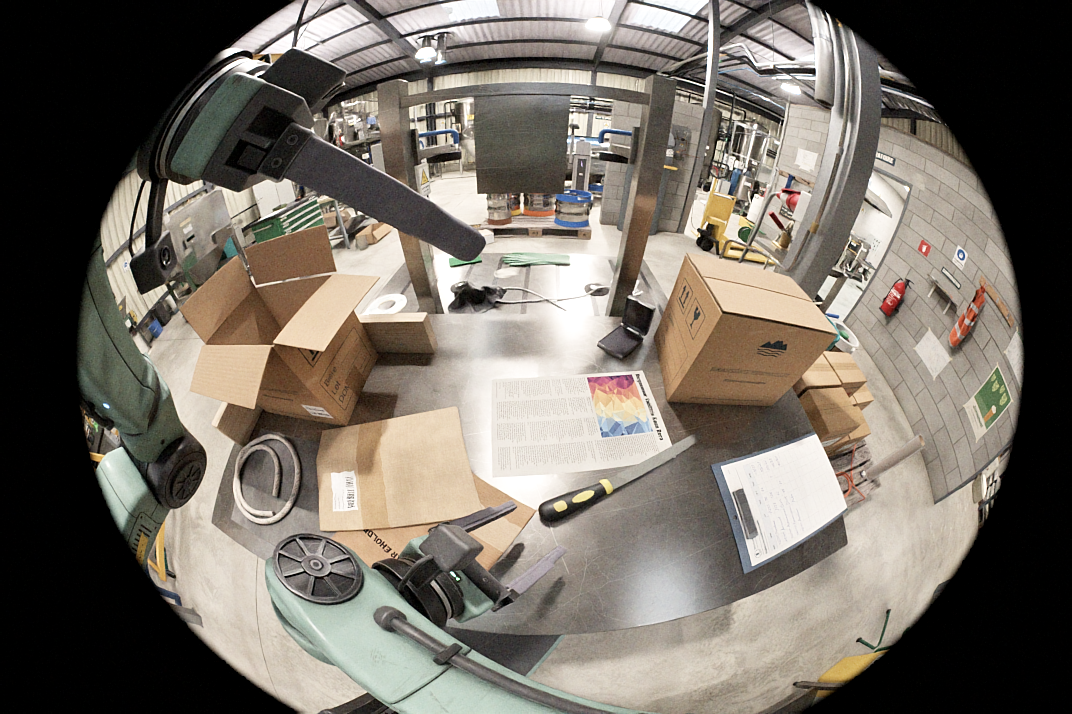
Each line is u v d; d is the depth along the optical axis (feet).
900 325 4.555
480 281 3.706
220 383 0.778
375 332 1.759
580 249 9.094
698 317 1.377
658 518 1.182
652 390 1.772
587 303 3.409
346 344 1.487
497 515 0.842
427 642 0.166
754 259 9.688
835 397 2.359
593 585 0.942
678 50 10.265
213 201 4.678
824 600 1.597
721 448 1.460
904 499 2.343
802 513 1.067
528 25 8.954
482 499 1.233
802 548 0.907
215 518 0.716
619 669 1.610
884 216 8.580
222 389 0.768
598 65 14.999
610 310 2.537
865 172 0.859
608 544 1.095
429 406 1.621
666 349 1.831
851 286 10.630
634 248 2.032
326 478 1.171
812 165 6.771
